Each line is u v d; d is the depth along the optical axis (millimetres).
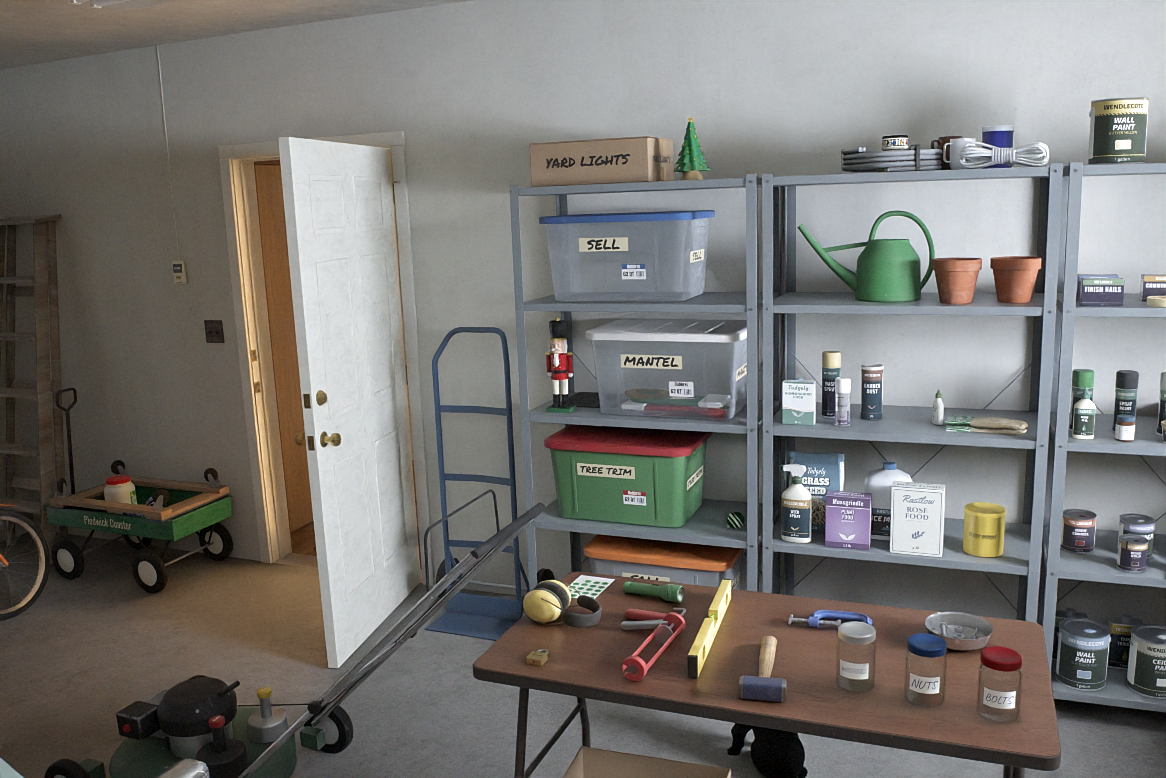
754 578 3449
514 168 4006
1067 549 3206
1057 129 3227
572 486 3718
